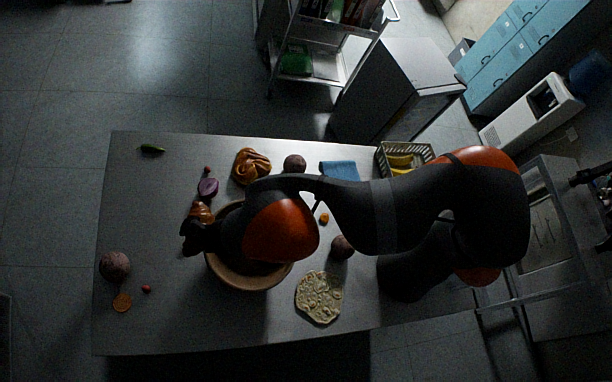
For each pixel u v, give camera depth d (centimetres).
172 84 228.2
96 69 212.5
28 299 141.5
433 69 193.2
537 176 258.8
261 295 103.3
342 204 55.6
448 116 319.2
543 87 257.9
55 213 164.8
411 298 116.0
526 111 268.3
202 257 102.4
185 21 260.1
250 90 249.1
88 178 179.9
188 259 100.6
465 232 55.0
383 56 190.2
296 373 172.7
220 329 94.7
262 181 58.6
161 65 232.3
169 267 97.6
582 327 192.5
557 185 175.3
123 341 84.1
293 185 59.8
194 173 113.8
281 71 238.7
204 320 94.3
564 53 248.8
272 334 99.1
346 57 305.7
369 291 116.2
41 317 140.6
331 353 183.7
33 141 176.0
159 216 103.2
